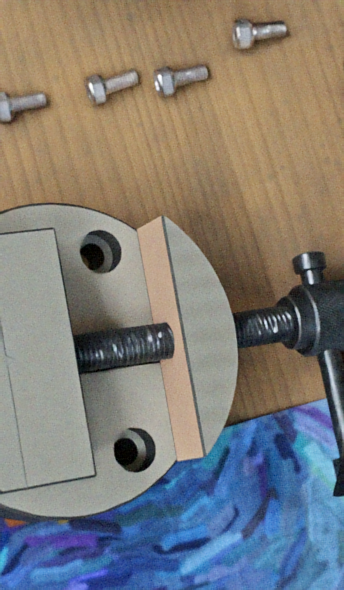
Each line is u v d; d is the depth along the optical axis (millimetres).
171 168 530
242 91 535
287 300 494
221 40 539
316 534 501
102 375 479
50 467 445
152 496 506
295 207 526
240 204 527
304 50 537
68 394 450
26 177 532
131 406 481
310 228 524
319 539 501
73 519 506
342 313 492
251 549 501
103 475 474
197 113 534
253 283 521
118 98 536
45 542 505
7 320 447
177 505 505
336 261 521
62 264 480
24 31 543
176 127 533
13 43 542
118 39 541
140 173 531
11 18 544
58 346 452
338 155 529
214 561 501
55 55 541
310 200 526
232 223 526
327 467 506
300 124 532
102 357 466
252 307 519
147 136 533
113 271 486
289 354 515
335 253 522
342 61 536
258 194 527
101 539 504
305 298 493
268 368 515
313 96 534
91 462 450
